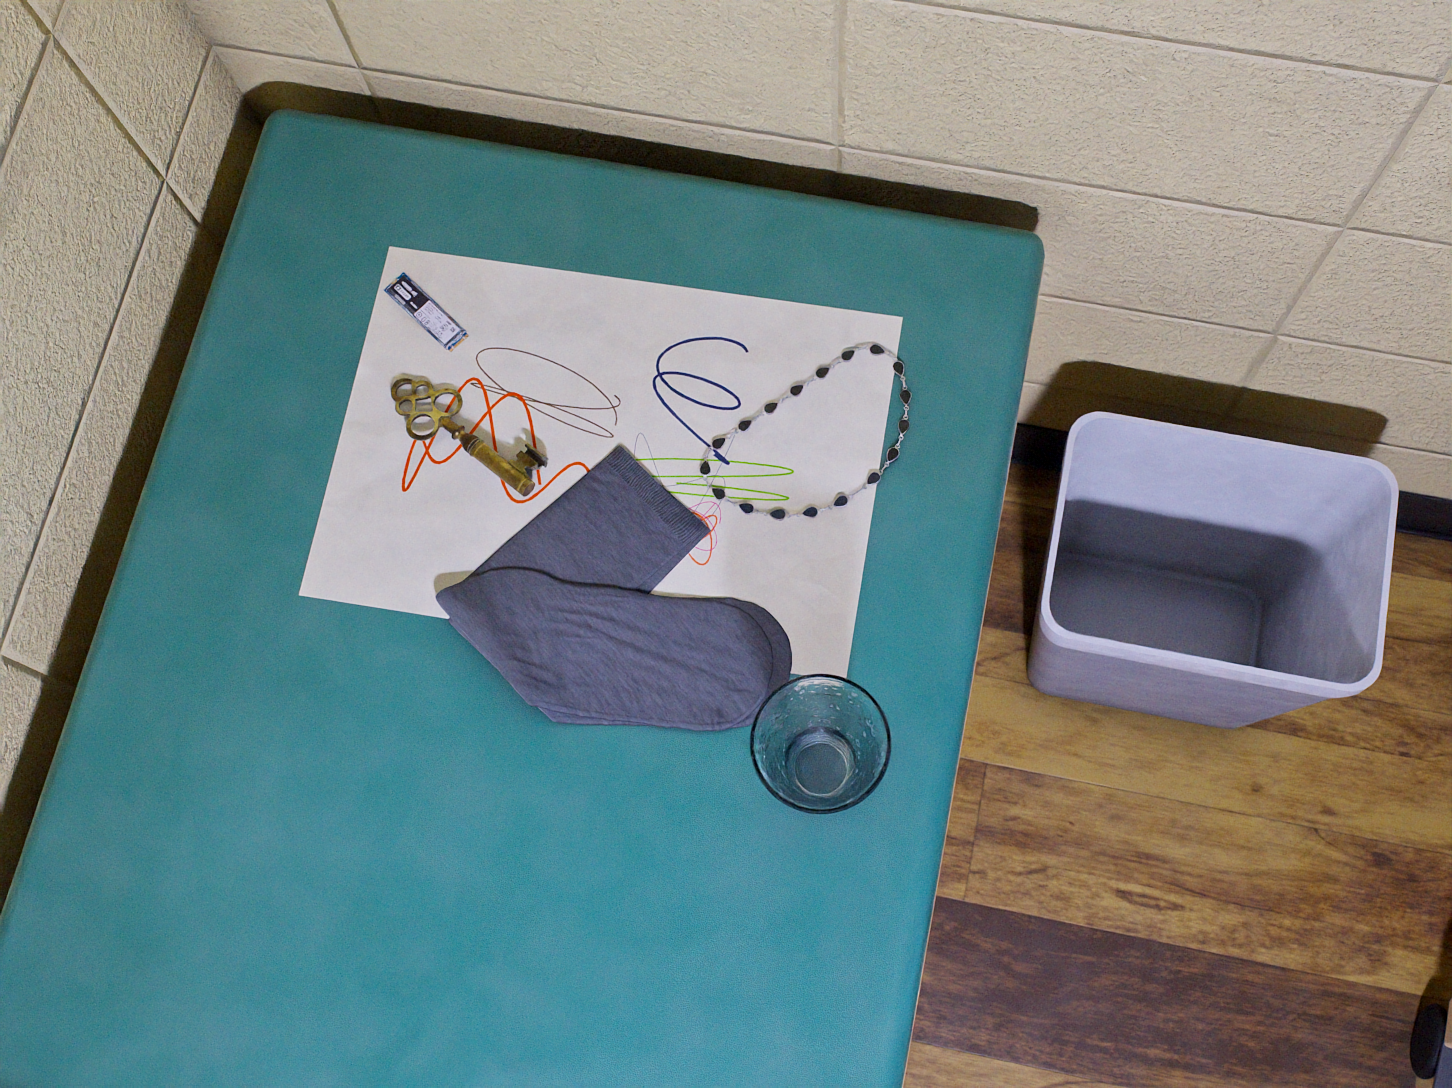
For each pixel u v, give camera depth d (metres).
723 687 1.182
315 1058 1.121
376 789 1.175
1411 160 1.158
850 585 1.205
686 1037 1.115
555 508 1.229
